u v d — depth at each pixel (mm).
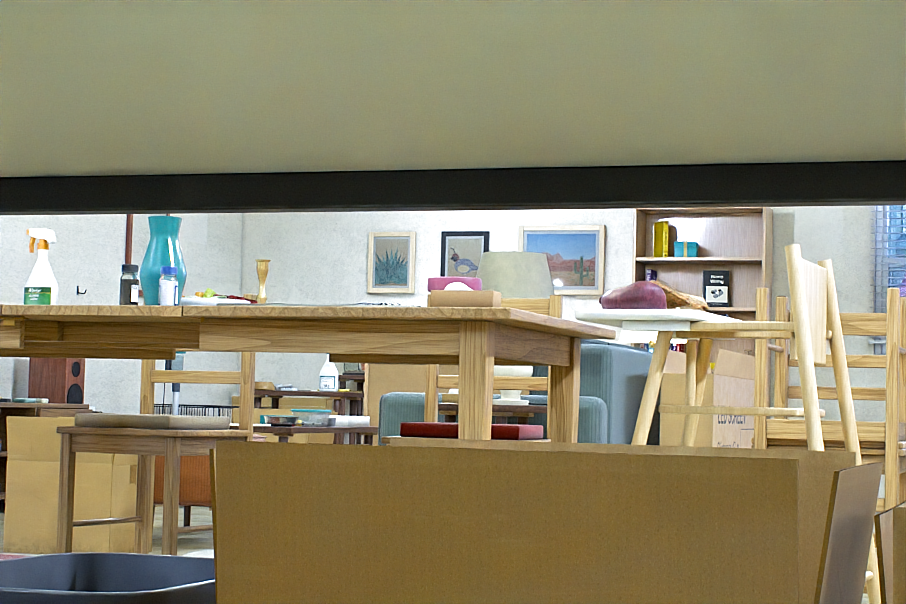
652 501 1331
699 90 874
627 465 1335
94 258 10246
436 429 4935
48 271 5105
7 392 9405
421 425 4952
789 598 1302
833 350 4098
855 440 4087
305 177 1212
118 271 10508
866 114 931
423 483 1387
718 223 11058
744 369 7512
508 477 1365
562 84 867
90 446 5318
